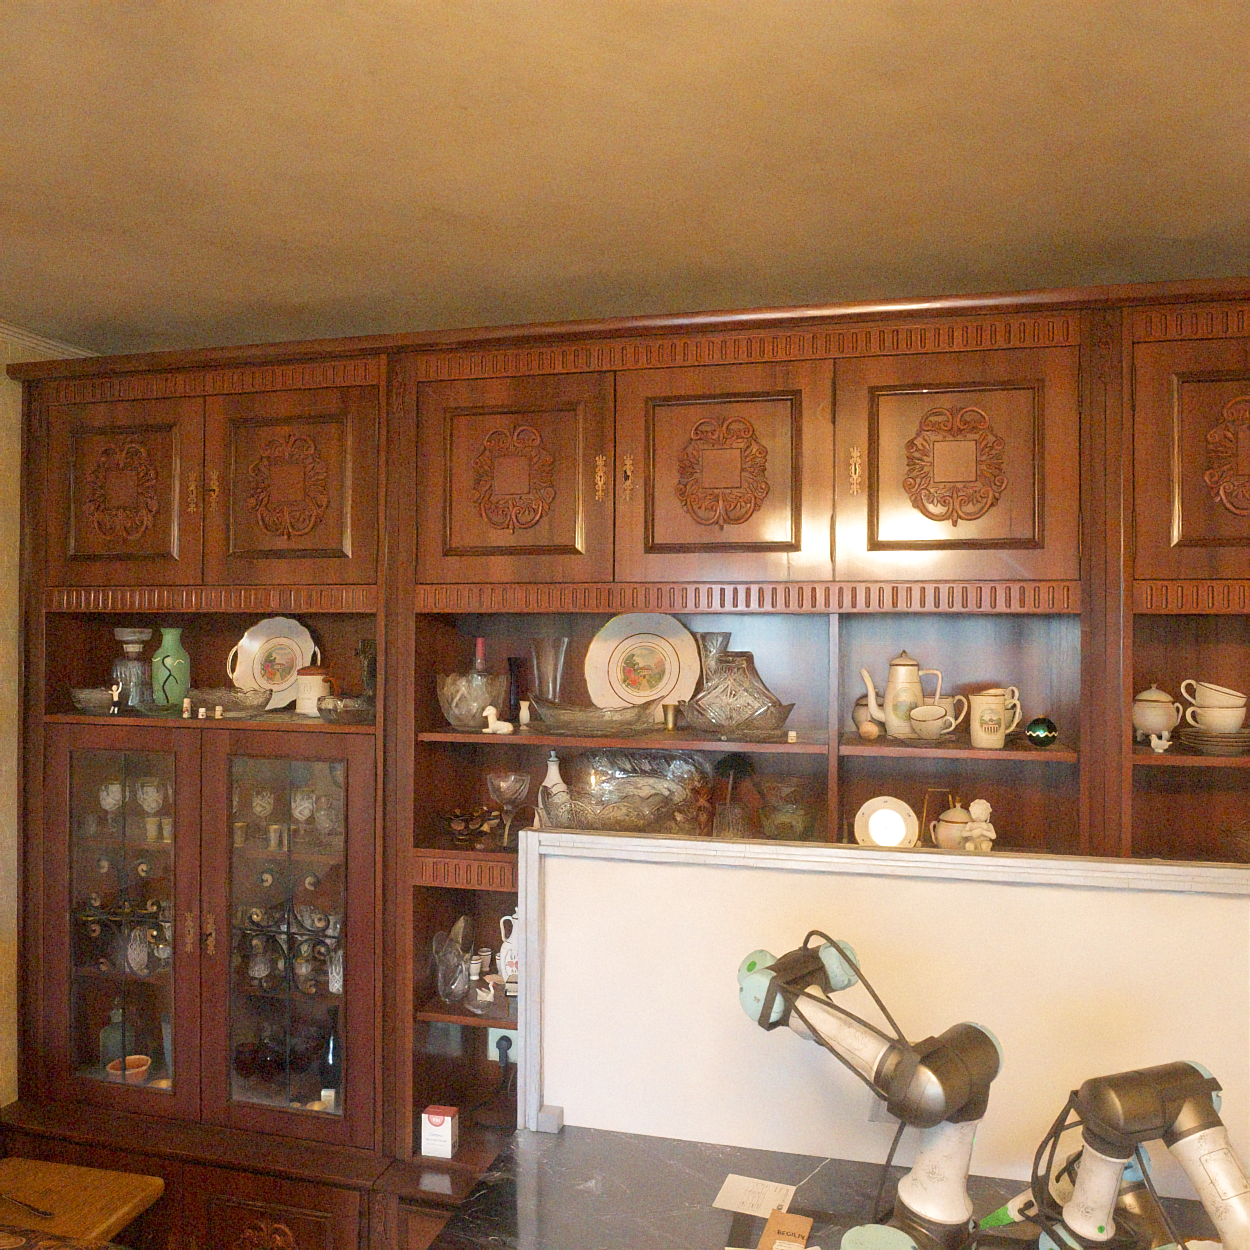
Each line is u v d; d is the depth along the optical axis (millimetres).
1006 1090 1731
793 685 2385
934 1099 1113
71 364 2432
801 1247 1526
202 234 1946
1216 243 1949
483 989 2315
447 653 2401
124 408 2419
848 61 1344
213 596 2356
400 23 1264
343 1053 2260
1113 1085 1229
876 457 1990
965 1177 1215
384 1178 2160
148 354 2379
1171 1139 1233
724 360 2072
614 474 2133
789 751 2050
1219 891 1618
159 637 2803
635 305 2366
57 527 2463
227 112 1483
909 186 1721
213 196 1774
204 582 2361
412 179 1708
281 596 2312
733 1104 1844
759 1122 1833
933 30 1270
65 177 1695
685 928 1869
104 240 1973
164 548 2388
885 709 2155
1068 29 1263
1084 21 1245
